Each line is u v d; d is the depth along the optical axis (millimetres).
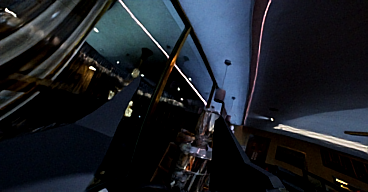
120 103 57
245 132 5453
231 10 749
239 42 1055
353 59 863
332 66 932
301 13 663
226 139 112
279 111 2272
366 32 722
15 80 541
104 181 594
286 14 677
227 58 1393
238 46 1116
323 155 3976
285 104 1861
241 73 1571
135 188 285
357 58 855
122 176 709
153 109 877
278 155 4382
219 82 2106
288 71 1117
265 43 933
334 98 1308
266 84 1577
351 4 628
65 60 709
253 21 886
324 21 684
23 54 597
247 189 76
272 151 4546
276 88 1538
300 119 2817
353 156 3855
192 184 496
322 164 3932
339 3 625
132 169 751
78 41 742
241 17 772
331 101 1374
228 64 1444
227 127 117
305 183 2741
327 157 3932
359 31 718
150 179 843
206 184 1108
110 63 3146
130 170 753
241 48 1124
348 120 2164
